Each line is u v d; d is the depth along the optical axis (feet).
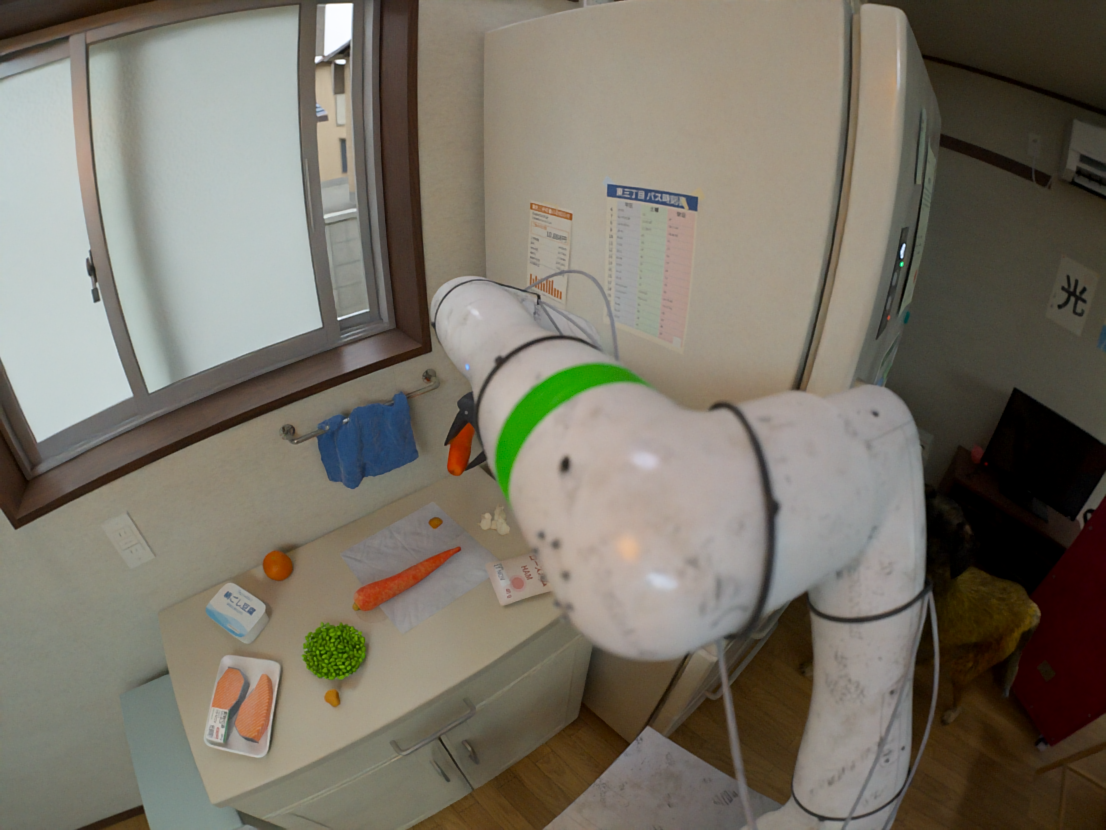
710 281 1.796
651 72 1.564
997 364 5.259
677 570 0.594
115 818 2.035
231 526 2.494
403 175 2.424
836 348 1.476
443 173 2.534
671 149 1.674
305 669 2.128
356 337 3.017
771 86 1.242
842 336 1.442
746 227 1.578
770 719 4.178
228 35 1.525
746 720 4.220
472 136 2.530
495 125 2.387
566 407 0.858
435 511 3.273
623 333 2.276
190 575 2.361
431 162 2.449
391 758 2.192
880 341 1.801
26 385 1.495
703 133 1.536
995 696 3.440
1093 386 3.699
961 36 2.858
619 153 1.872
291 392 2.464
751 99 1.324
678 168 1.690
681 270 1.882
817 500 0.670
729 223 1.626
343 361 2.777
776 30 1.108
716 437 0.717
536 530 0.785
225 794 1.359
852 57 1.008
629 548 0.618
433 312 1.888
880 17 0.814
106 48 1.062
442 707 2.274
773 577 0.609
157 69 1.351
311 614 2.452
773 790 3.402
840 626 0.889
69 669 1.691
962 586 3.032
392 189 2.584
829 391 1.554
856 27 0.929
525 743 3.606
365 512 3.226
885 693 0.810
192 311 2.172
